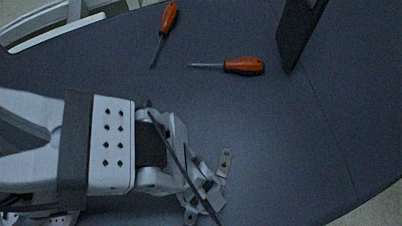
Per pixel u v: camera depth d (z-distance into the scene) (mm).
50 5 573
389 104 348
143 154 141
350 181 302
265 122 339
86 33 417
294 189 300
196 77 373
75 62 389
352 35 408
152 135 150
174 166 171
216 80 370
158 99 358
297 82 366
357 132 330
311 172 308
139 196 300
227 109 349
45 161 109
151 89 365
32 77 380
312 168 310
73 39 412
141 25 419
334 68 377
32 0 1788
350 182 302
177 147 181
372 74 372
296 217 287
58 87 369
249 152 322
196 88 365
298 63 381
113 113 134
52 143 117
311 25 274
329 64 380
